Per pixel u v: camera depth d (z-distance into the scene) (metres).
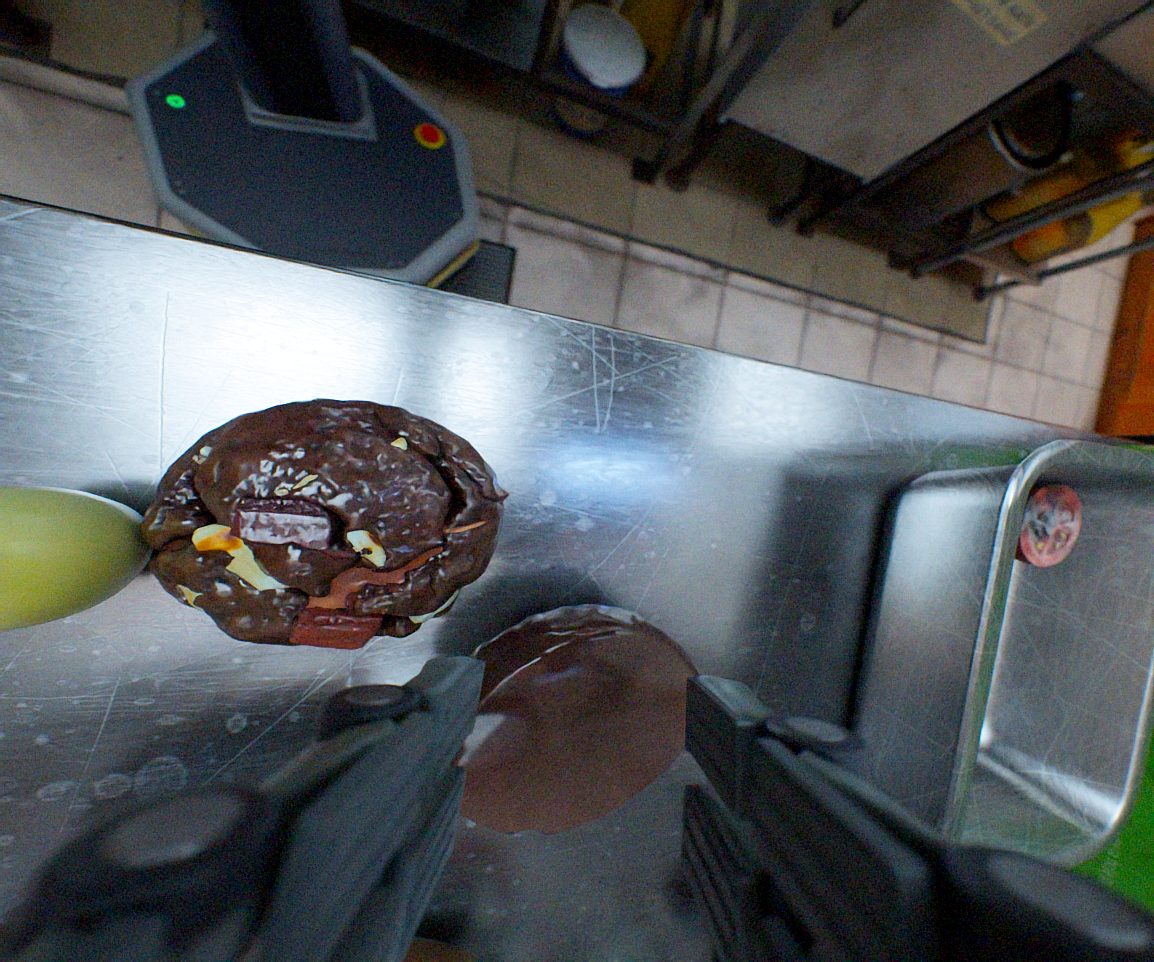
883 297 1.415
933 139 0.880
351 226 0.678
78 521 0.096
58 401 0.116
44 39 0.725
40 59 0.727
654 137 1.102
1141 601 0.212
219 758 0.137
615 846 0.190
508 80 0.975
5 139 0.723
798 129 0.884
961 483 0.186
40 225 0.112
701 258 1.178
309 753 0.052
